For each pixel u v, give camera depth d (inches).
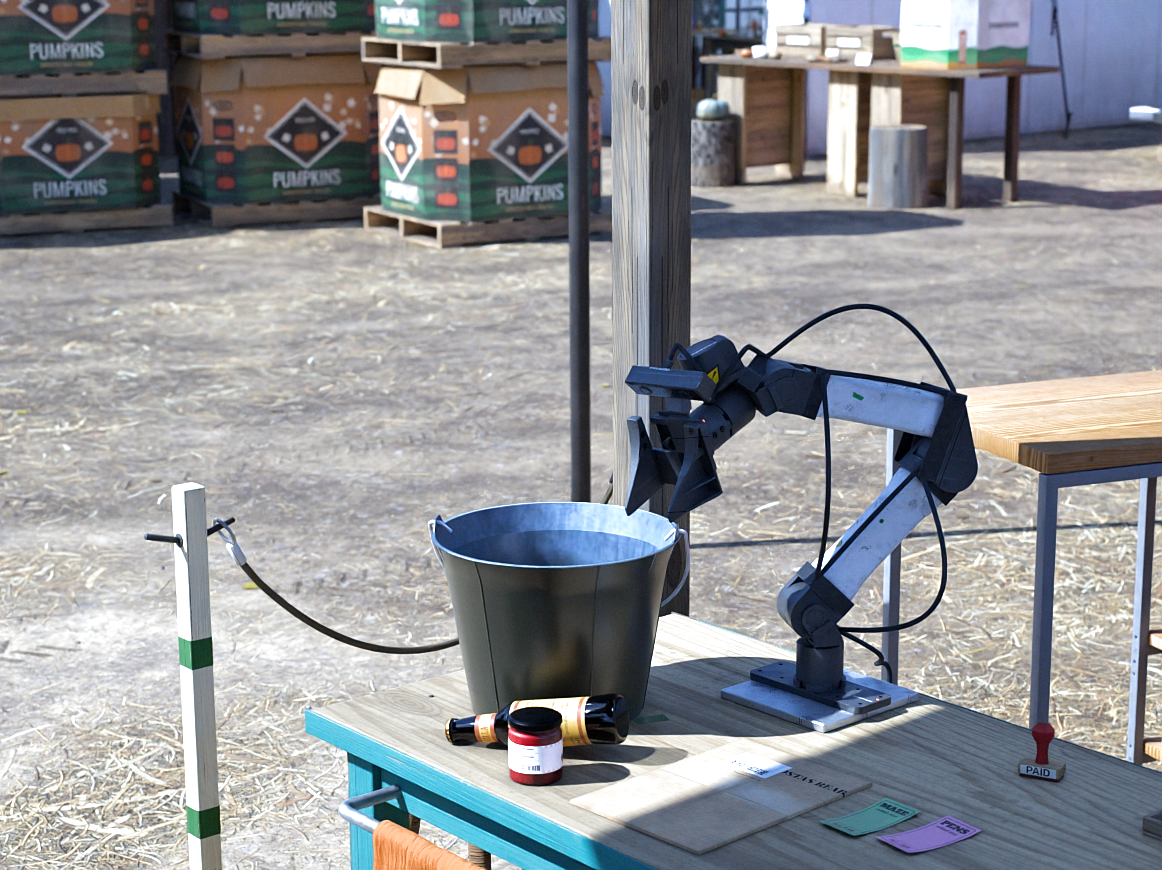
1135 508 280.27
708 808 102.67
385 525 274.66
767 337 398.95
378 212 538.26
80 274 477.86
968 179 645.87
